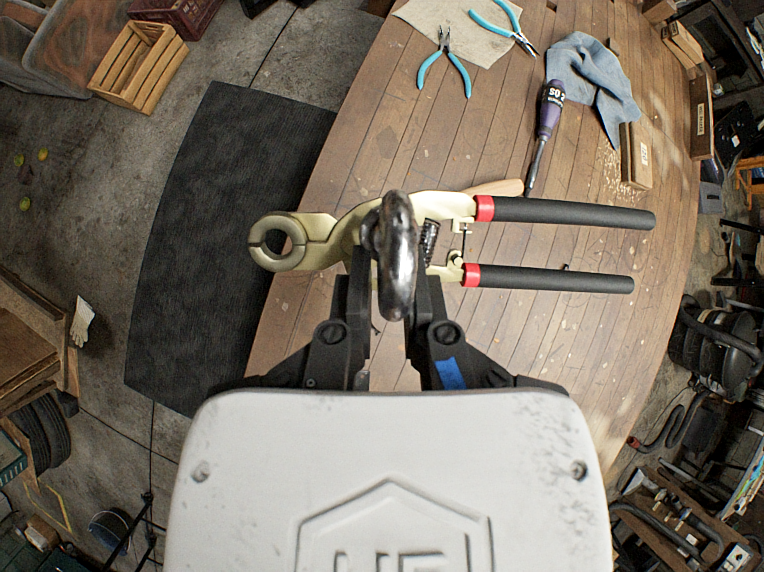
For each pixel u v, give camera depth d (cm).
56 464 104.0
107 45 80.7
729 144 132.0
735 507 70.0
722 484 115.4
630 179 39.3
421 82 36.1
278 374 9.1
